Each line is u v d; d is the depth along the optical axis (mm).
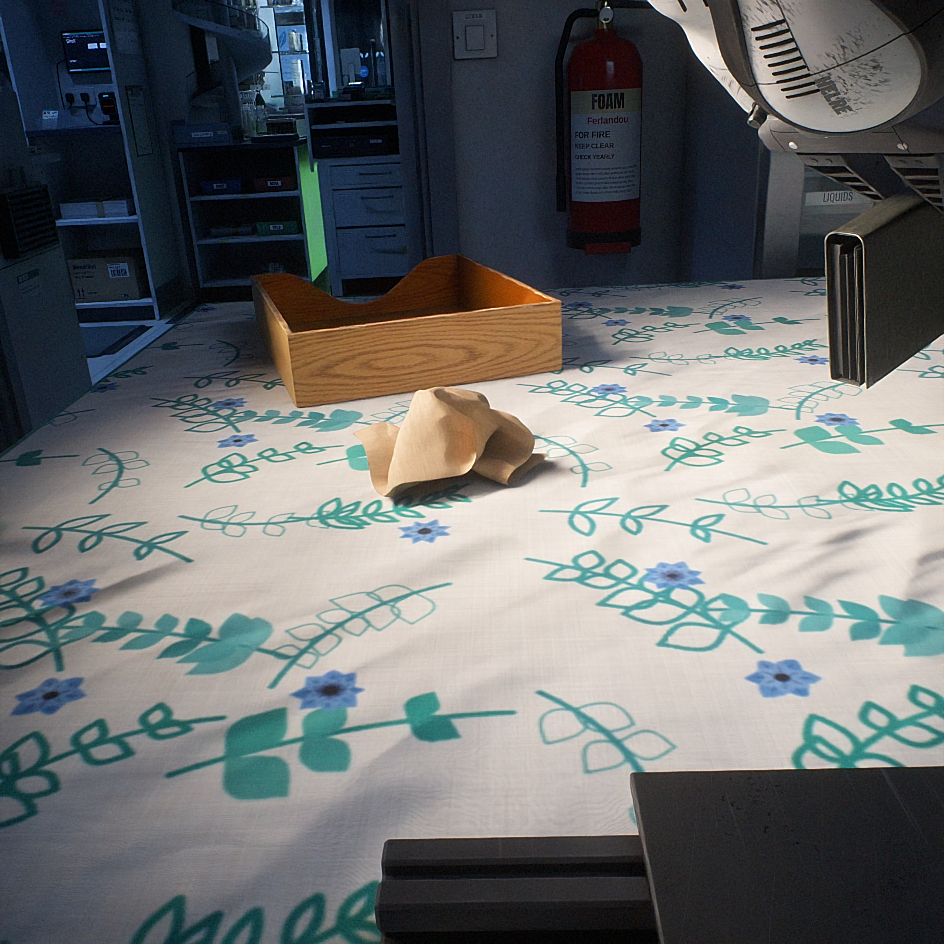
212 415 847
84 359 2694
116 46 4451
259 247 5761
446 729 419
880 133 531
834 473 659
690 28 482
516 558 566
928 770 328
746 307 1127
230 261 5796
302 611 520
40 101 4706
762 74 375
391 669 464
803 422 756
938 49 342
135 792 391
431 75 1890
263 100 6679
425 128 1940
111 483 708
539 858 308
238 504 660
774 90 378
